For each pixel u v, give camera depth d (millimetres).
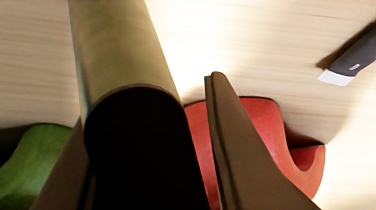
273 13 255
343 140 368
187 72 297
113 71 85
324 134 360
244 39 272
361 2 249
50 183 92
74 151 97
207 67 293
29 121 343
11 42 273
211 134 100
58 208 87
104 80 84
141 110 82
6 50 279
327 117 340
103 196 85
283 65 292
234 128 100
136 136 83
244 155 94
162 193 87
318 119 343
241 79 303
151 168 85
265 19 259
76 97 319
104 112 81
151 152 85
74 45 100
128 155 84
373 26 264
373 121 345
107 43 92
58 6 250
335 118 342
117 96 81
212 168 318
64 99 321
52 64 290
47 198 89
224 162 94
